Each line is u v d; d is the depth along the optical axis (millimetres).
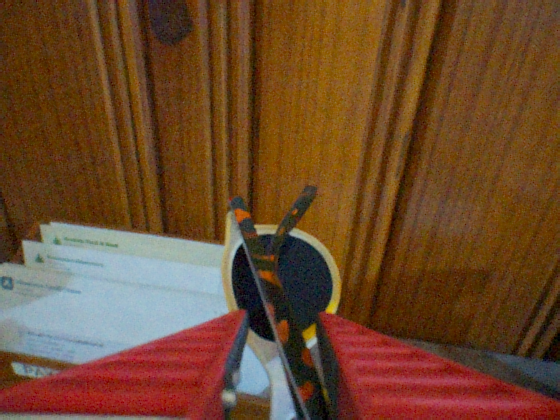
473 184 319
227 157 347
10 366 301
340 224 357
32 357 297
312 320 139
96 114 343
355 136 314
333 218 355
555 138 291
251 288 146
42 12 307
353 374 76
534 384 362
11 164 384
